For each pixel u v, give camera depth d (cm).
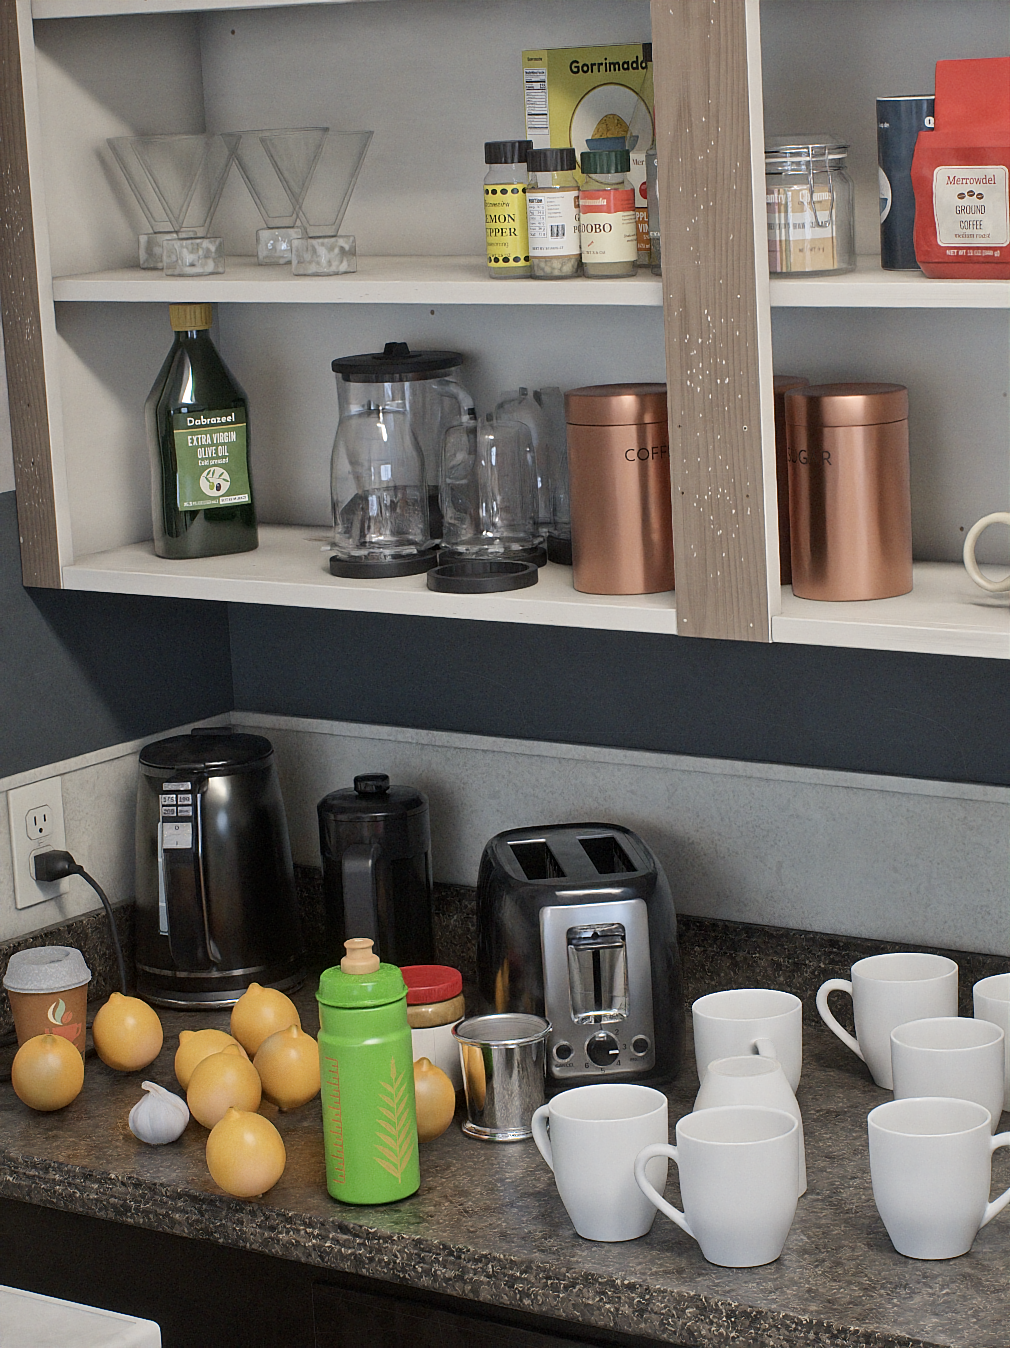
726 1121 257.3
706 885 316.6
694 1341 247.0
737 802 312.9
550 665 323.2
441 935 334.5
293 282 298.1
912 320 293.0
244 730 346.7
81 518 324.6
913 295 262.6
